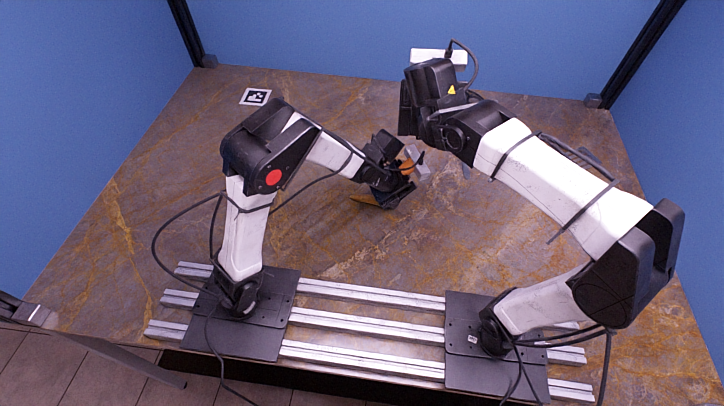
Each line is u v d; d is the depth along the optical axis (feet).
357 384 4.196
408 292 2.695
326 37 3.938
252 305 2.357
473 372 2.264
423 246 2.934
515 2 3.403
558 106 4.060
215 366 4.273
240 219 1.804
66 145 2.789
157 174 3.316
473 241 2.974
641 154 3.420
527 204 3.218
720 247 2.497
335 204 3.164
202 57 4.252
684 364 2.438
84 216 3.023
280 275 2.622
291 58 4.204
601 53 3.677
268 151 1.626
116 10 3.102
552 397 2.264
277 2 3.703
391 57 4.024
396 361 2.310
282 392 4.791
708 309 2.530
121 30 3.181
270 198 1.811
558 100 4.125
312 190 3.251
